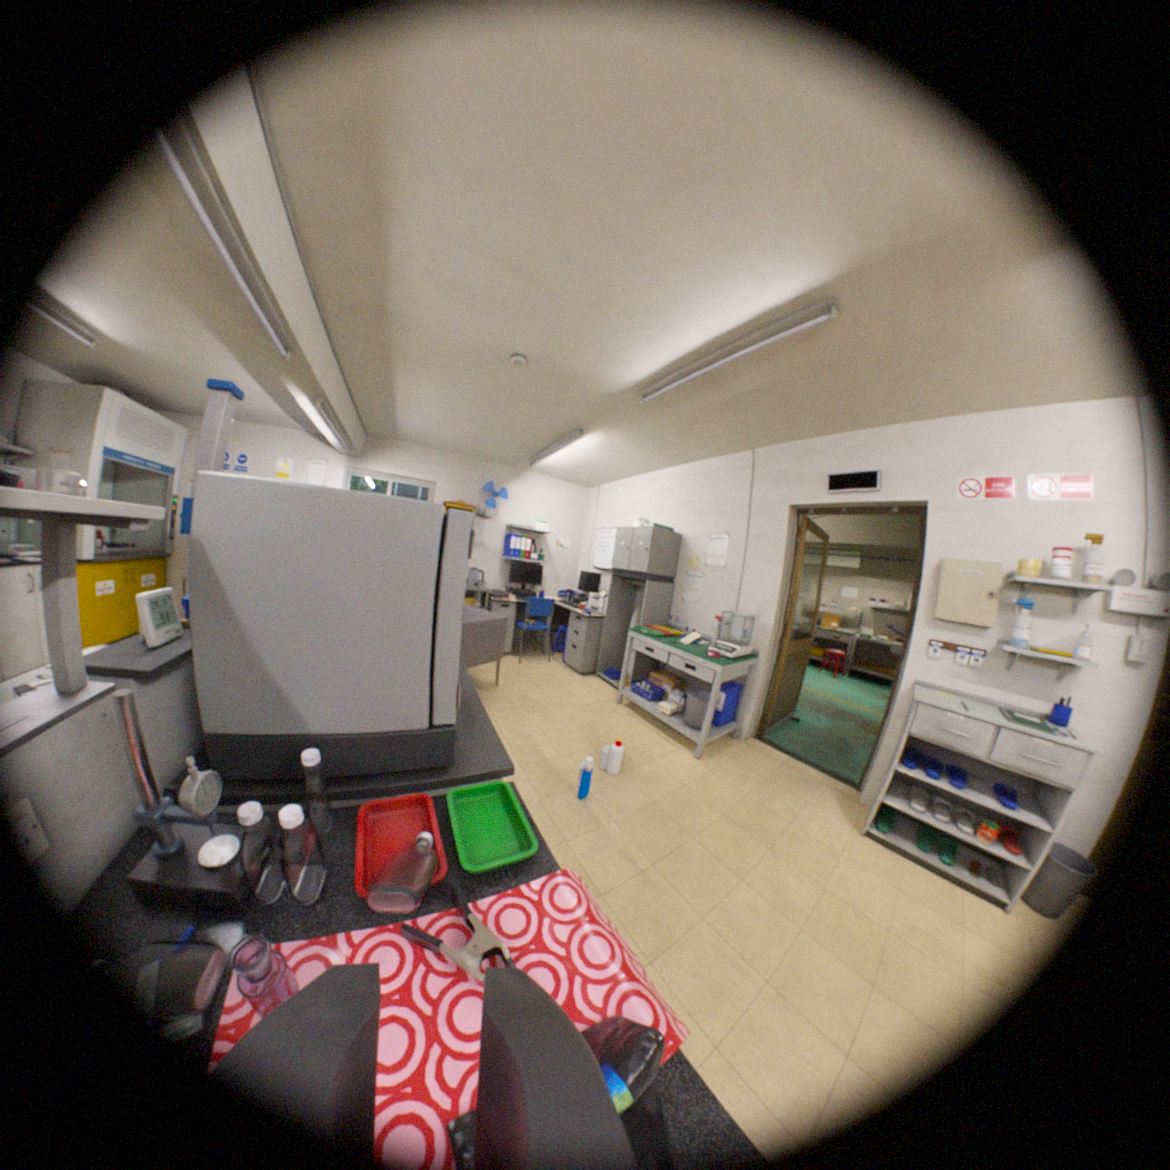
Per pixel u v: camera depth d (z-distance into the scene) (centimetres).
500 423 259.2
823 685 360.9
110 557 125.6
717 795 149.7
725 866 100.5
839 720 248.8
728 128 35.9
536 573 410.6
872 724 236.0
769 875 93.1
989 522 92.2
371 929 23.5
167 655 31.9
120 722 16.4
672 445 257.2
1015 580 80.9
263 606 37.6
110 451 111.6
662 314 111.3
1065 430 56.7
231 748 35.1
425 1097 9.2
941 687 106.8
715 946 66.1
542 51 24.4
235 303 69.1
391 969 19.7
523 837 43.8
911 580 372.2
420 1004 17.0
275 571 38.2
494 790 53.8
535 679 304.6
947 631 108.9
